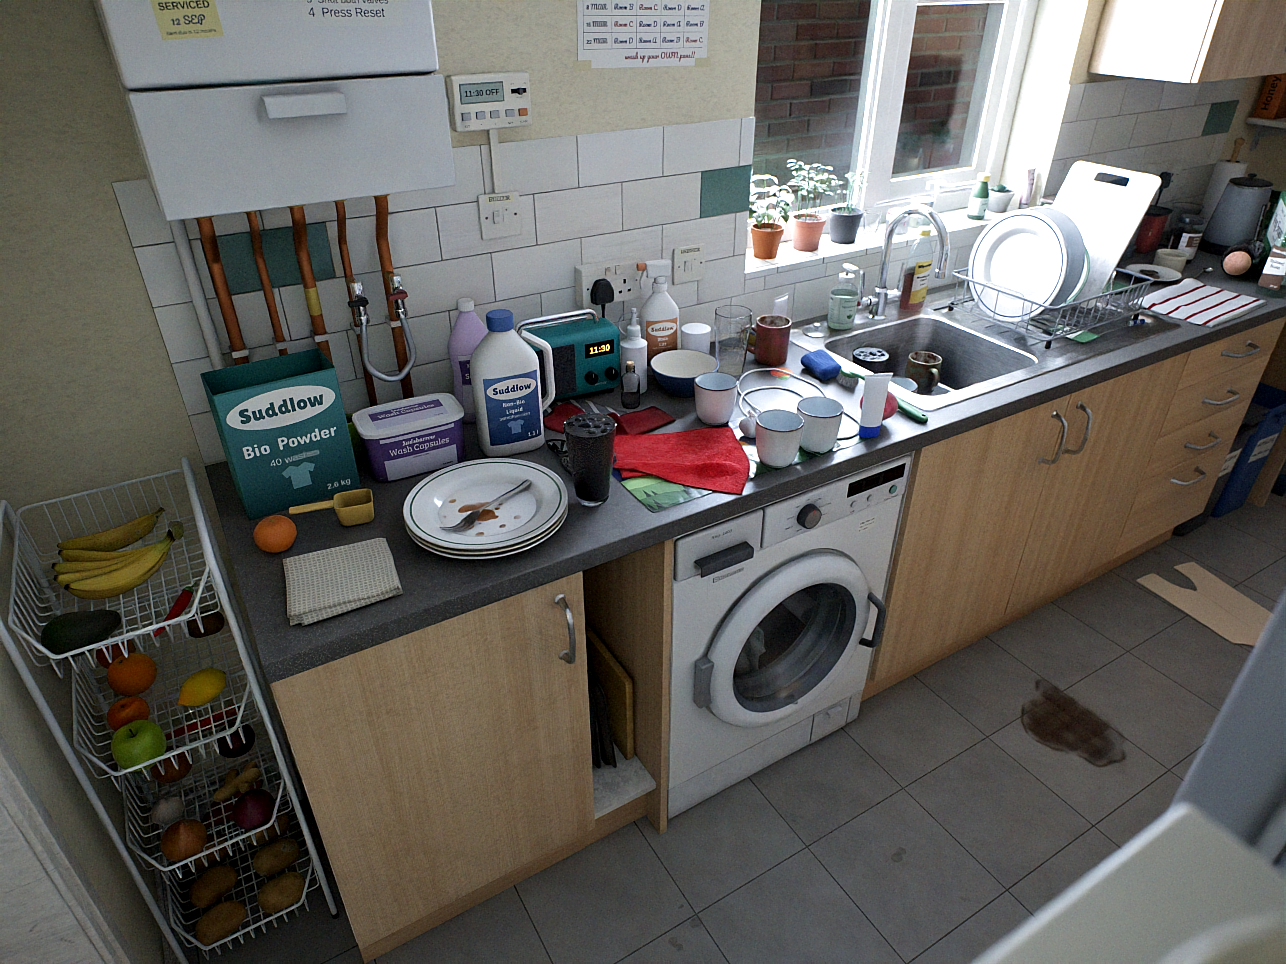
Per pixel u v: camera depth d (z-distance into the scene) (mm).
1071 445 2077
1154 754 2109
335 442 1421
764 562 1663
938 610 2110
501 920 1742
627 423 1675
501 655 1380
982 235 2128
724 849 1881
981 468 1903
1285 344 2847
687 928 1728
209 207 1097
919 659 2319
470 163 1550
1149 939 273
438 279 1621
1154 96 2532
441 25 1425
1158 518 2590
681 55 1677
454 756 1432
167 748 1620
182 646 1703
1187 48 2101
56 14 1164
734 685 1765
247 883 1810
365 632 1176
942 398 1788
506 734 1476
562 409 1706
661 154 1749
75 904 1141
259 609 1208
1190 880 291
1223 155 2899
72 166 1251
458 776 1461
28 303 1301
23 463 1399
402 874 1503
